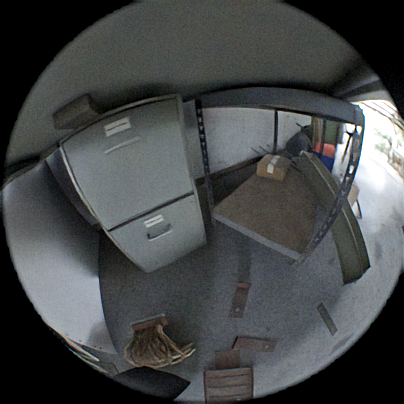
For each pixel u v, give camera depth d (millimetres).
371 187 823
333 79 93
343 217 437
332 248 519
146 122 304
